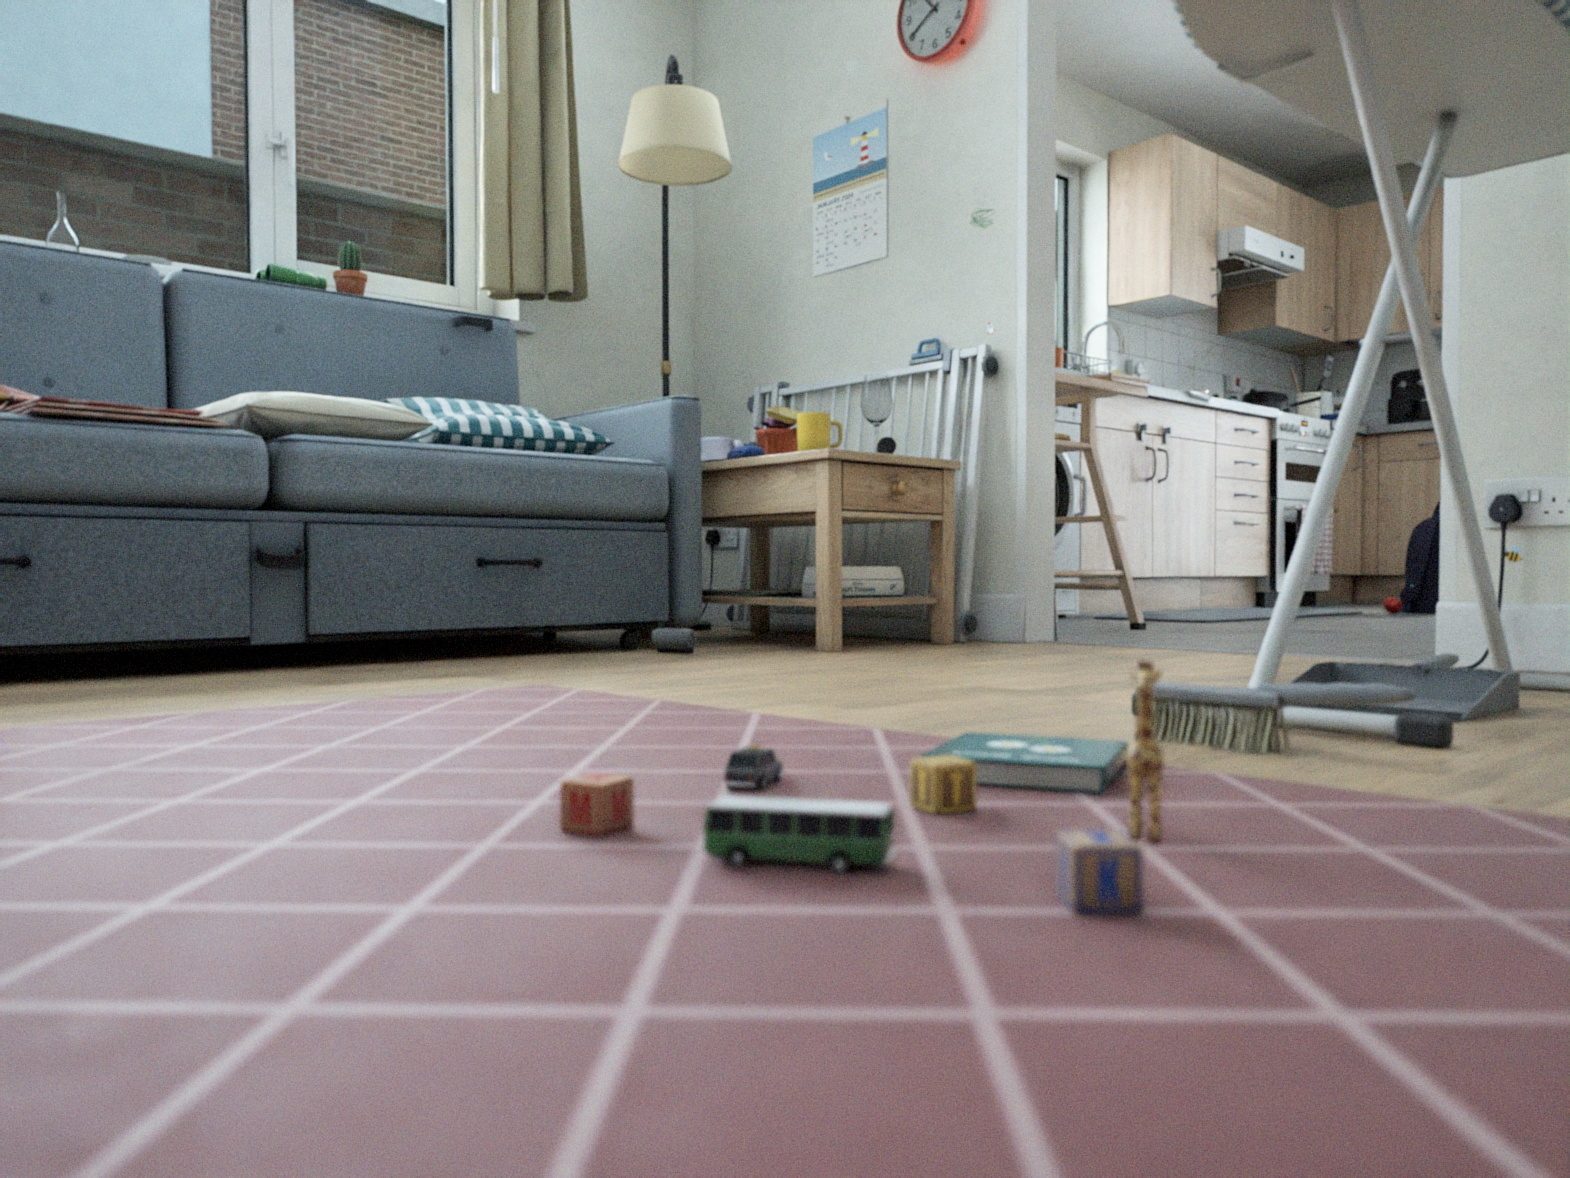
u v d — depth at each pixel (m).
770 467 2.730
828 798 0.905
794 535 3.419
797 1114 0.380
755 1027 0.452
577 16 3.583
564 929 0.577
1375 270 6.211
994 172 2.949
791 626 3.367
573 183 3.432
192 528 2.026
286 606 2.145
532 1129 0.370
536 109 3.299
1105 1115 0.379
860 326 3.315
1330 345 6.472
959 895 0.635
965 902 0.622
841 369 3.376
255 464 2.103
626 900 0.627
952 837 0.773
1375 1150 0.356
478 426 2.593
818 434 2.734
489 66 3.238
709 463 2.874
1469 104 1.664
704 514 2.922
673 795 0.919
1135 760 0.752
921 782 0.859
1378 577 6.042
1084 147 5.351
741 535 3.584
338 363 2.893
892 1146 0.359
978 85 2.982
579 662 2.325
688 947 0.549
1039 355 2.922
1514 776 1.027
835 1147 0.358
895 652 2.585
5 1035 0.446
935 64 3.088
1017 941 0.556
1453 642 2.160
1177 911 0.604
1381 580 6.031
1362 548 6.037
